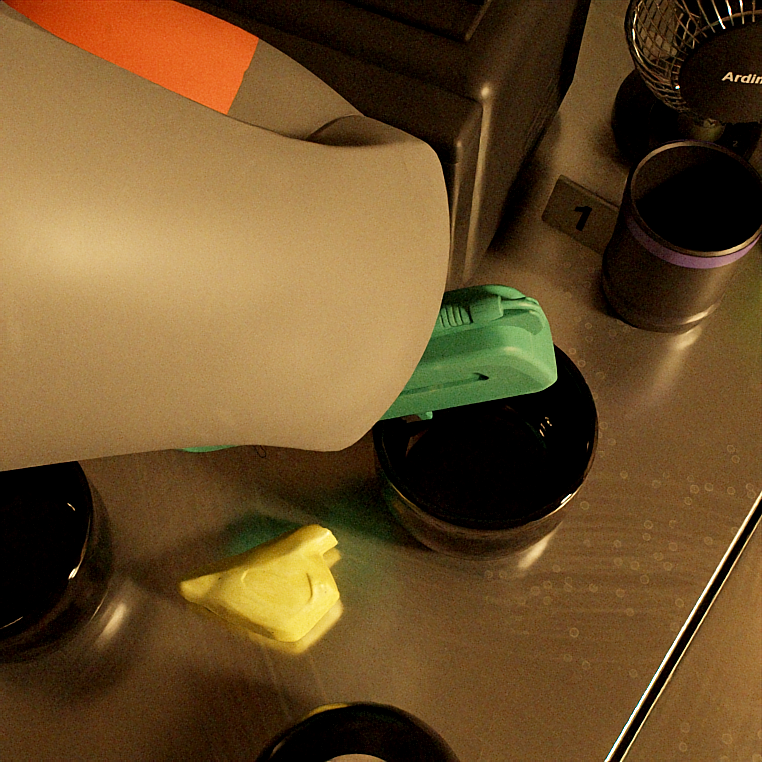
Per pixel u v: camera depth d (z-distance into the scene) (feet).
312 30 1.741
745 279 2.295
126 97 0.698
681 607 1.976
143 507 2.067
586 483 2.086
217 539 2.038
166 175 0.707
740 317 2.253
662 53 2.585
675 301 2.101
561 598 1.984
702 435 2.132
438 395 1.664
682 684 1.913
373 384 0.978
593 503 2.068
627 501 2.069
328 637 1.953
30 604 1.943
